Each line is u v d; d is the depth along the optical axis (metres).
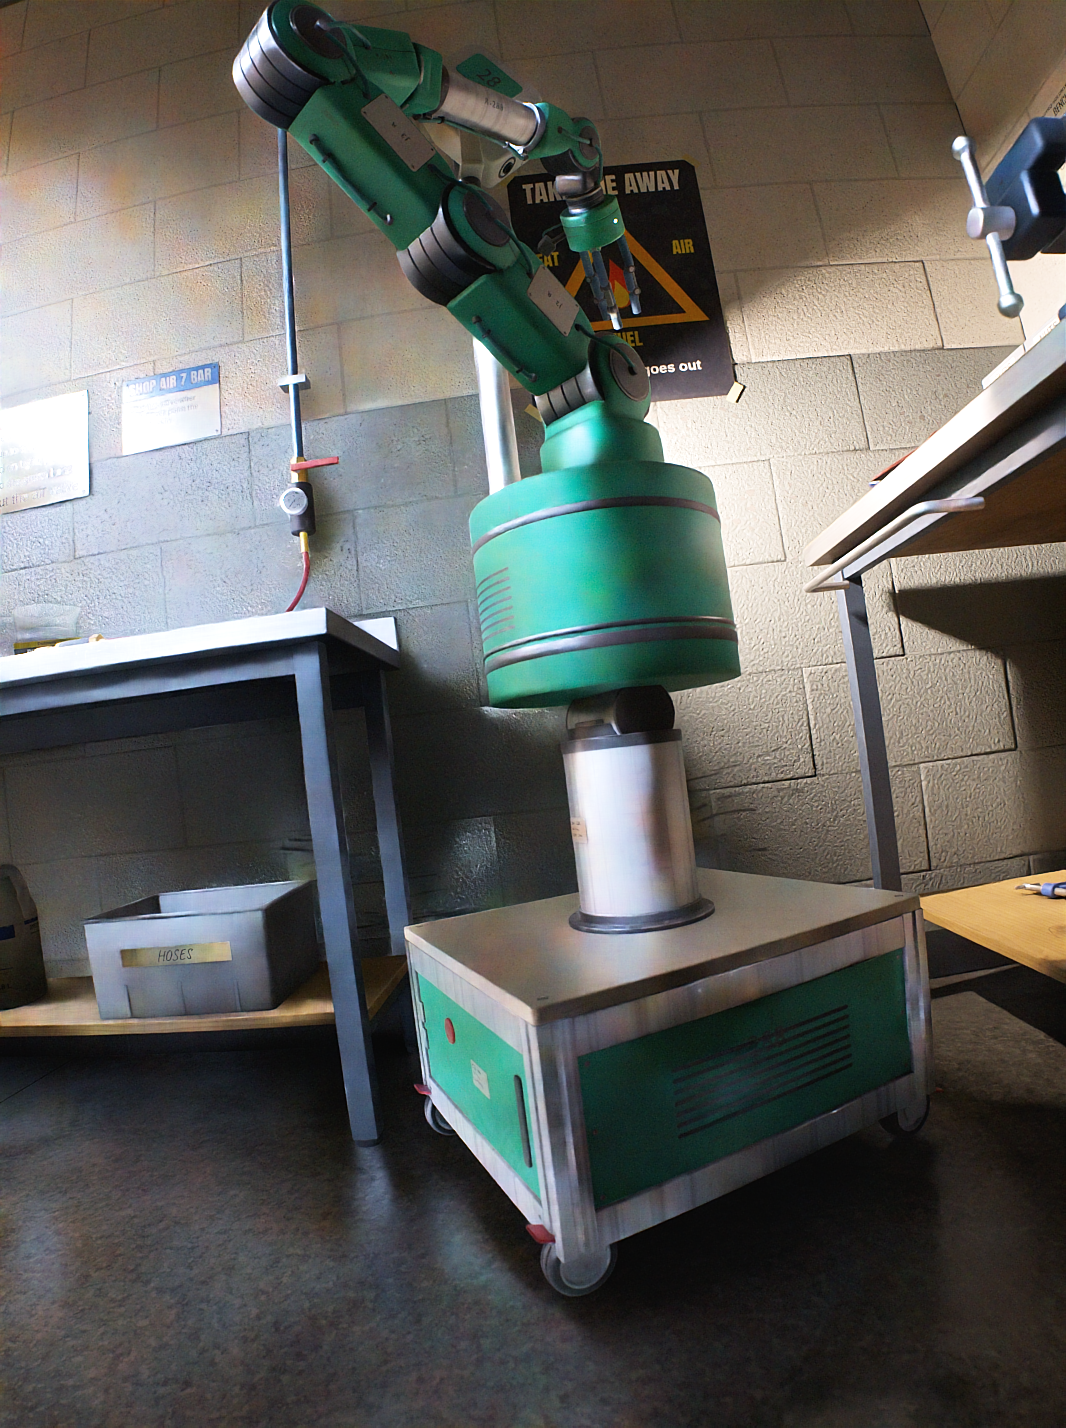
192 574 1.571
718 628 0.905
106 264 1.619
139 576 1.577
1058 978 0.881
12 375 1.619
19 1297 0.715
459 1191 0.921
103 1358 0.625
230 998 1.150
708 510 0.926
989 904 1.228
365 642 1.264
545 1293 0.705
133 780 1.558
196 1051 1.521
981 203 0.563
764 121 1.554
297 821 1.535
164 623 1.571
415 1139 1.077
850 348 1.521
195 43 1.641
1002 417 0.759
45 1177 1.000
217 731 1.552
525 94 1.249
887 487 1.050
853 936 0.847
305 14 0.702
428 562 1.545
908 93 1.541
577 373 0.984
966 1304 0.589
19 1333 0.655
